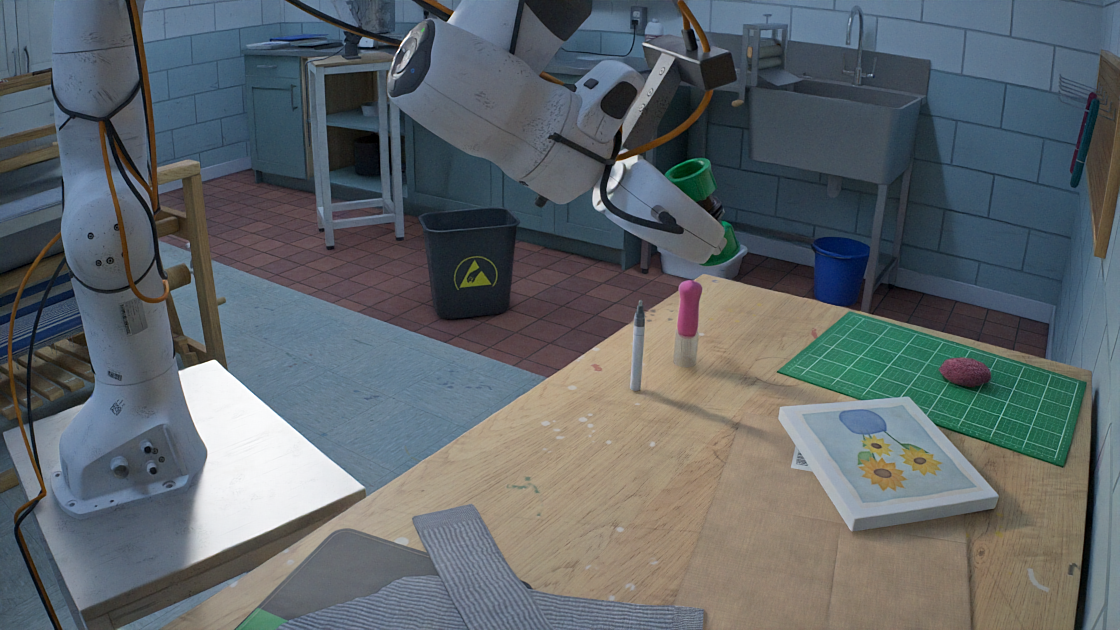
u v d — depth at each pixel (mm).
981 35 3079
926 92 3289
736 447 1011
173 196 4928
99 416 873
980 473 947
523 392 2698
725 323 1371
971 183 3313
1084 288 1915
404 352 2949
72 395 2538
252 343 2981
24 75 2247
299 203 4737
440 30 603
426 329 3136
